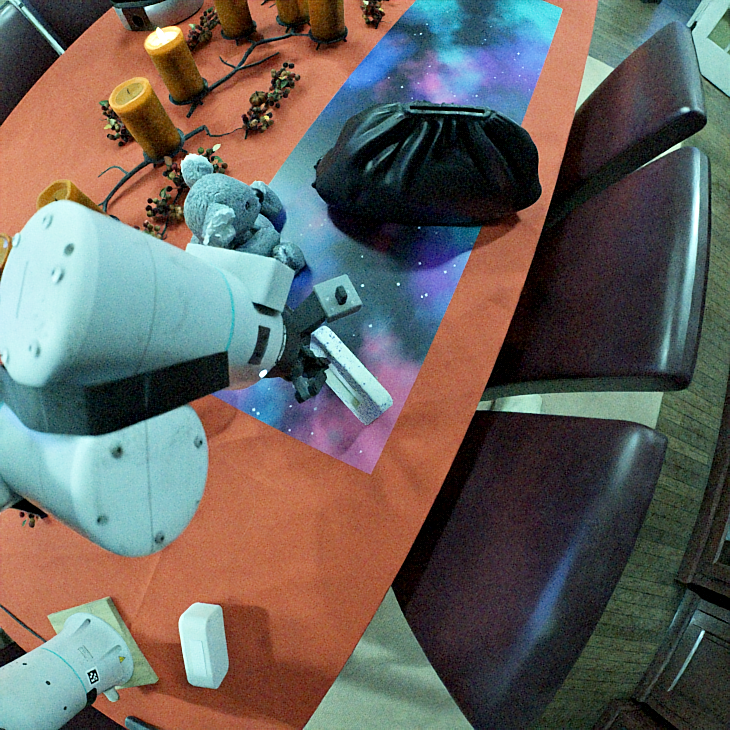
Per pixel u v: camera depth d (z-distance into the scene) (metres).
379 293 0.589
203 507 0.533
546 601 0.323
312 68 0.687
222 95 0.676
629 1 1.868
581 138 0.749
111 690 0.418
